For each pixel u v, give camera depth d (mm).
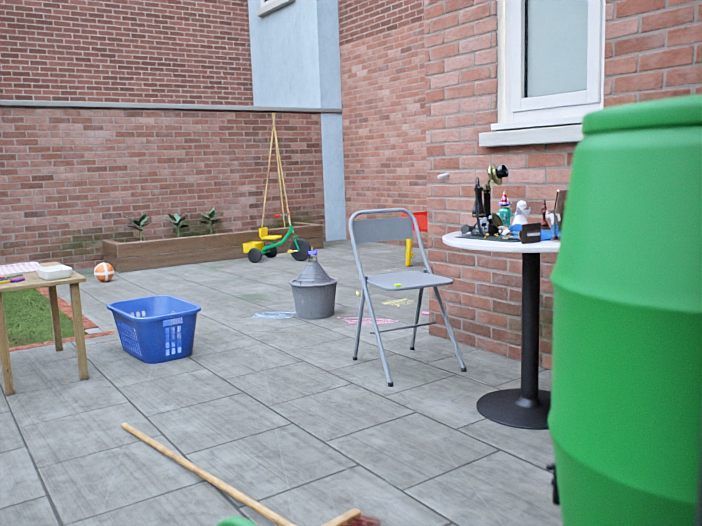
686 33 2346
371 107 8102
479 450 2236
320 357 3399
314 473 2110
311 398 2799
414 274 3230
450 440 2326
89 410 2743
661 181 809
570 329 954
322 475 2095
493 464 2128
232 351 3566
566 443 980
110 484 2076
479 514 1827
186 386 3009
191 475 2122
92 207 6931
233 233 7265
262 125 8004
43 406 2804
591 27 2714
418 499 1923
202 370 3245
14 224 6505
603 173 886
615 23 2572
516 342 3217
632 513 879
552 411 1068
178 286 5669
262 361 3365
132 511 1905
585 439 935
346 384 2965
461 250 3465
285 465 2174
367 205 8424
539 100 2982
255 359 3404
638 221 832
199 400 2818
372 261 6750
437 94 3474
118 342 3841
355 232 3221
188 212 7567
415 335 3436
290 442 2356
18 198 6501
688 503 816
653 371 826
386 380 3001
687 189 787
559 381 1006
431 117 3540
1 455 2319
